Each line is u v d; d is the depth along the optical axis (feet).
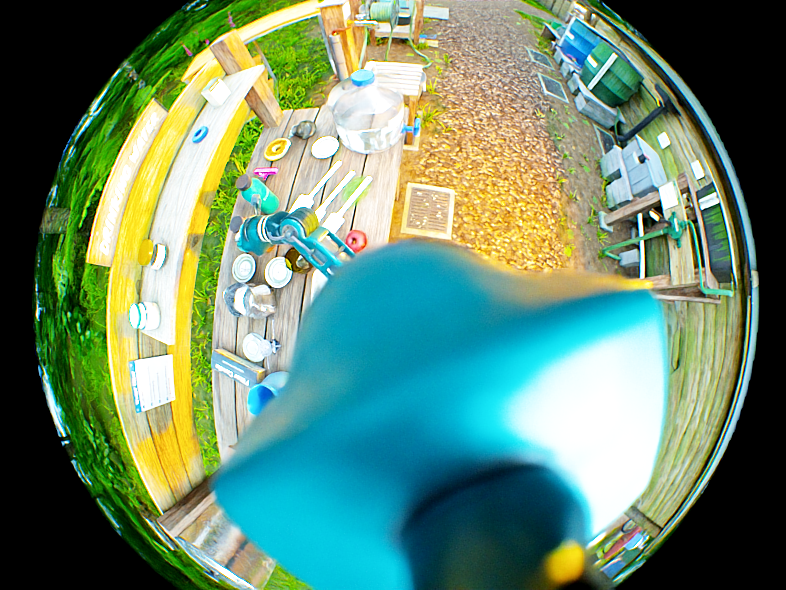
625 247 5.462
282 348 2.840
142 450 1.210
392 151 2.911
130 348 1.363
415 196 5.530
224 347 2.846
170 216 1.537
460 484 0.214
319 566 0.209
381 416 0.223
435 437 0.217
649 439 0.210
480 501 0.168
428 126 5.607
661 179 3.306
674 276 2.723
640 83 1.992
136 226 1.309
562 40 4.094
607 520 0.203
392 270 0.342
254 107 2.405
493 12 5.977
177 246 1.525
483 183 5.543
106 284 5.211
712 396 1.433
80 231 3.966
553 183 5.537
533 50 5.781
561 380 0.218
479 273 0.337
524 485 0.169
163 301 1.511
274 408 0.332
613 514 0.204
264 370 2.794
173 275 1.517
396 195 5.285
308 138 2.970
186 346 2.278
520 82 5.684
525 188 5.537
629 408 0.214
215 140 1.559
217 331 2.854
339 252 1.806
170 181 1.551
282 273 2.841
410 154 5.579
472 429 0.217
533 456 0.210
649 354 0.216
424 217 5.511
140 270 1.474
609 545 4.732
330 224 2.846
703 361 2.393
